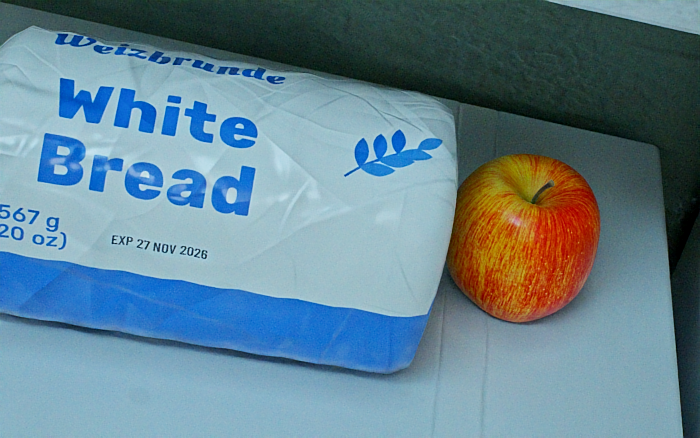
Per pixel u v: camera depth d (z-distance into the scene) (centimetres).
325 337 73.3
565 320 82.3
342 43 102.2
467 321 80.8
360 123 71.9
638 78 101.8
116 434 70.9
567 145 94.0
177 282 71.7
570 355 80.4
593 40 100.4
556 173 80.3
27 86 69.7
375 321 72.7
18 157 68.8
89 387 72.7
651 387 79.8
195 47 94.3
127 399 72.6
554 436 75.9
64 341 74.5
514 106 103.9
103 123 69.3
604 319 83.0
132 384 73.3
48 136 68.8
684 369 98.7
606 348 81.3
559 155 93.1
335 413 74.4
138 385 73.3
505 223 77.5
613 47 100.6
